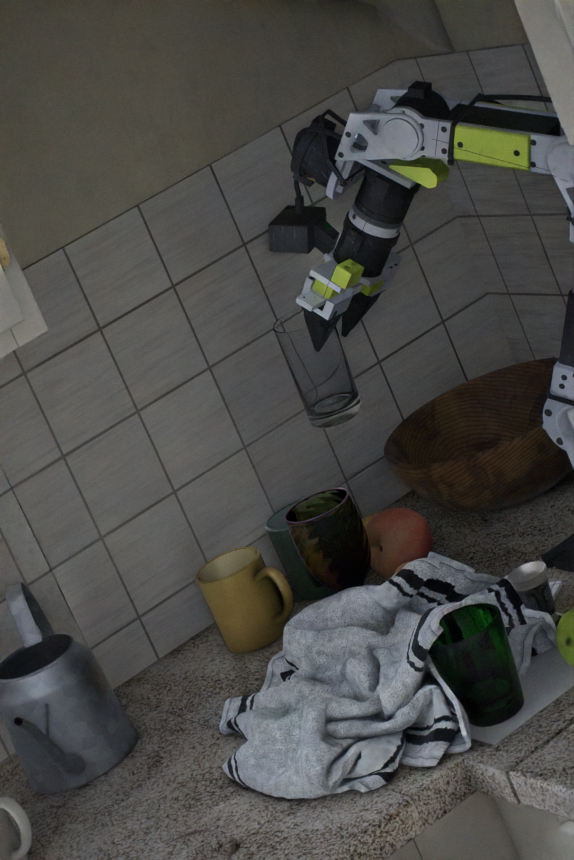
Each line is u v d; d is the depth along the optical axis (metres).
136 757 2.577
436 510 2.883
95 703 2.565
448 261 2.987
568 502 2.739
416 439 2.910
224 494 2.840
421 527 2.703
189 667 2.747
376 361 2.941
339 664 2.523
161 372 2.786
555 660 2.381
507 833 2.346
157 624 2.804
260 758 2.361
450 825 2.309
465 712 2.284
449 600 2.507
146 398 2.777
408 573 2.526
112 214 2.748
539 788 2.173
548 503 2.761
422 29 2.805
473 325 3.014
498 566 2.653
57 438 2.721
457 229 2.992
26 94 2.683
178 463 2.805
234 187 2.821
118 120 2.745
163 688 2.721
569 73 2.117
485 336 3.024
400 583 2.521
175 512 2.807
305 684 2.459
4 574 2.696
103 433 2.751
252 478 2.859
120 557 2.773
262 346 2.855
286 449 2.881
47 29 2.691
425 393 2.982
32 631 2.625
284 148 2.853
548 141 2.396
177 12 2.776
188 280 2.797
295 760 2.323
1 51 2.664
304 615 2.545
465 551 2.730
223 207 2.815
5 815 2.427
